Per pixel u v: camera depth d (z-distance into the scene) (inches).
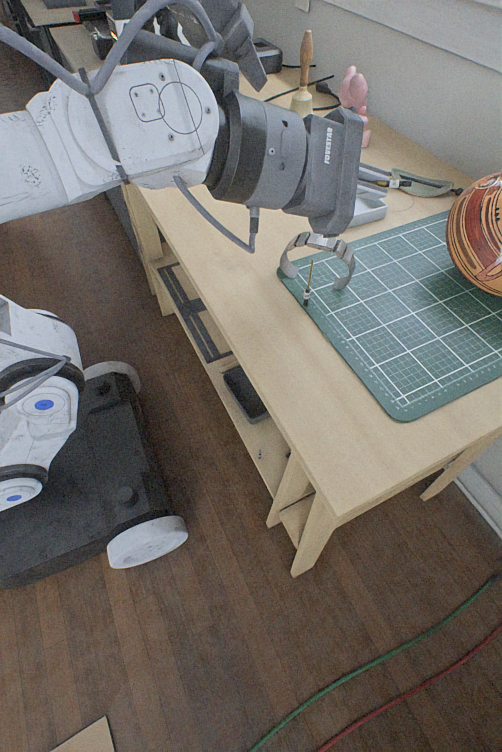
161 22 33.45
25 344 23.18
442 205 25.88
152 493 36.25
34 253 69.43
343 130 14.40
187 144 10.87
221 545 40.84
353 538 41.36
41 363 23.83
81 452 39.84
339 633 36.37
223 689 33.89
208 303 20.26
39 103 9.86
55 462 39.18
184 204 25.70
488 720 32.83
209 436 48.32
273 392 16.95
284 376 17.47
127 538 34.00
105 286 64.44
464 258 19.13
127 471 37.79
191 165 11.90
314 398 16.79
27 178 10.26
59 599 37.81
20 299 62.45
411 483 34.93
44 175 10.43
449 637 36.26
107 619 36.87
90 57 47.70
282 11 43.17
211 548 40.66
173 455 46.78
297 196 14.81
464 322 19.36
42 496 37.14
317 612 37.35
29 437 29.96
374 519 42.54
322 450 15.35
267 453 35.75
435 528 42.03
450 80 28.97
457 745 31.91
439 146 31.84
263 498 43.80
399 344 18.47
